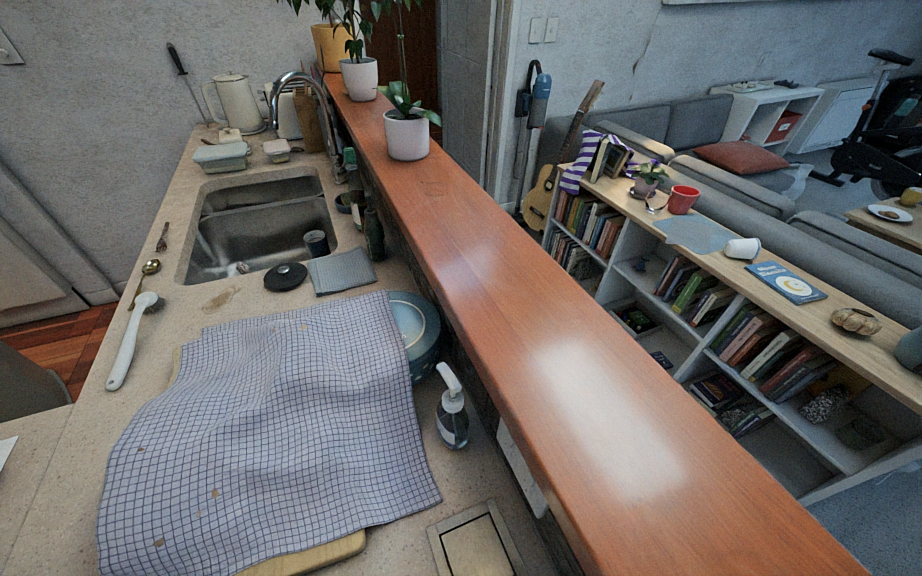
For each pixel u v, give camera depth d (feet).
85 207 5.905
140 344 2.356
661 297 5.077
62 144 5.292
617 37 7.381
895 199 7.040
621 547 0.930
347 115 3.693
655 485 1.042
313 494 1.546
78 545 1.533
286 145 4.519
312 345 1.880
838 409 3.649
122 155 5.638
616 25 7.208
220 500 1.437
